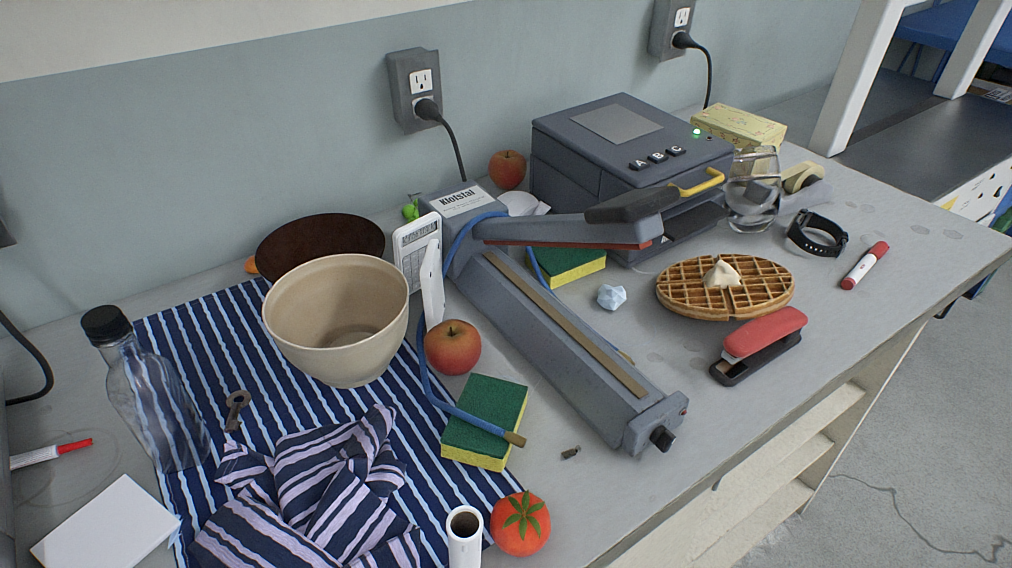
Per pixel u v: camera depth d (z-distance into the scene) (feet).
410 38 2.836
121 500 1.905
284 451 2.007
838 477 5.353
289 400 2.258
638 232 1.692
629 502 1.951
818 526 4.999
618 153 2.761
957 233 3.137
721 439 2.142
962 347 6.603
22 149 2.204
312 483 1.922
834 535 4.942
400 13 2.742
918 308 2.688
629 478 2.018
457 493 1.968
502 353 2.456
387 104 2.952
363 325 2.497
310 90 2.693
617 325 2.588
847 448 5.587
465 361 2.232
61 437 2.133
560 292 2.754
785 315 2.404
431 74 2.832
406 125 2.904
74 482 1.998
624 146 2.815
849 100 3.752
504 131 3.486
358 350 2.036
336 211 3.116
